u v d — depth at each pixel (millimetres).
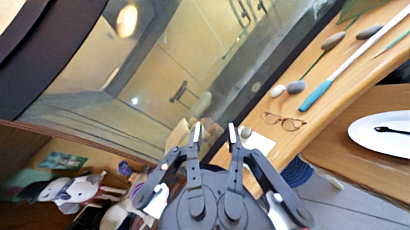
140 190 98
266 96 516
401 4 371
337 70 346
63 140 853
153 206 95
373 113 495
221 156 514
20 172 856
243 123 528
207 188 97
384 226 628
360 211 672
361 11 437
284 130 366
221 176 104
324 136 542
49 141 838
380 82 652
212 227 79
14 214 817
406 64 593
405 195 381
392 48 317
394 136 435
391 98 495
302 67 463
